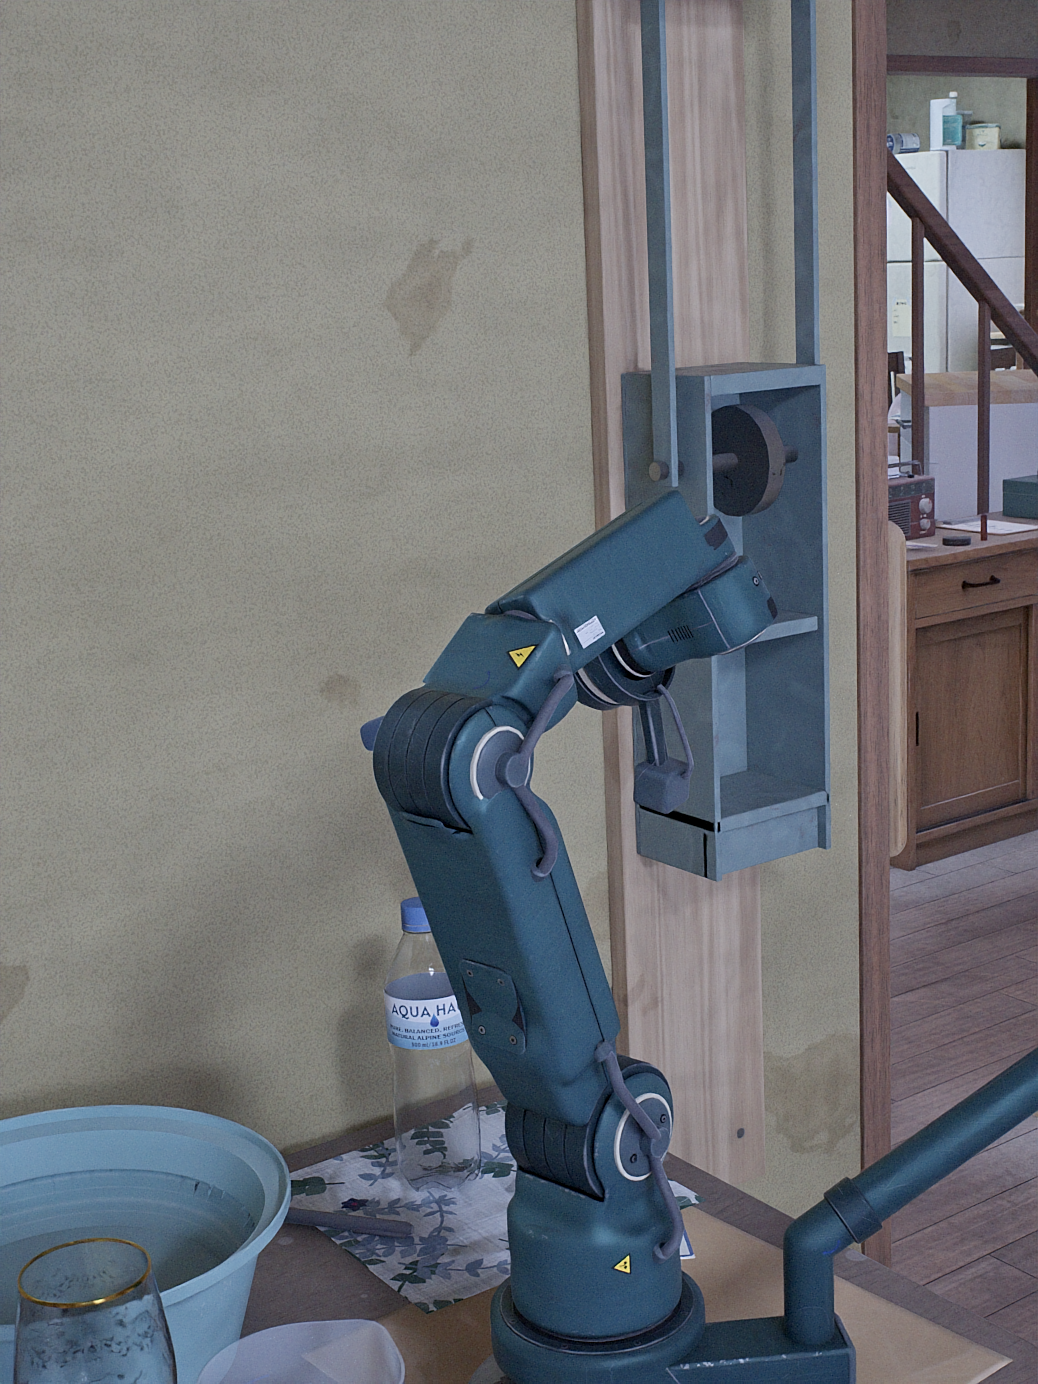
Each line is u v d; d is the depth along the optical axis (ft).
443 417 4.772
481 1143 4.767
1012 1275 8.588
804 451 5.034
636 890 5.277
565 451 5.005
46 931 4.361
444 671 3.018
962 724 14.312
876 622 5.741
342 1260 4.247
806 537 5.079
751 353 5.324
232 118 4.328
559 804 5.168
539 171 4.828
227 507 4.465
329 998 4.833
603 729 5.211
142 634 4.389
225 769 4.565
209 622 4.483
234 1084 4.709
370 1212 4.448
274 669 4.601
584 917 3.078
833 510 5.596
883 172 5.484
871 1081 6.035
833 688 5.705
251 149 4.366
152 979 4.535
